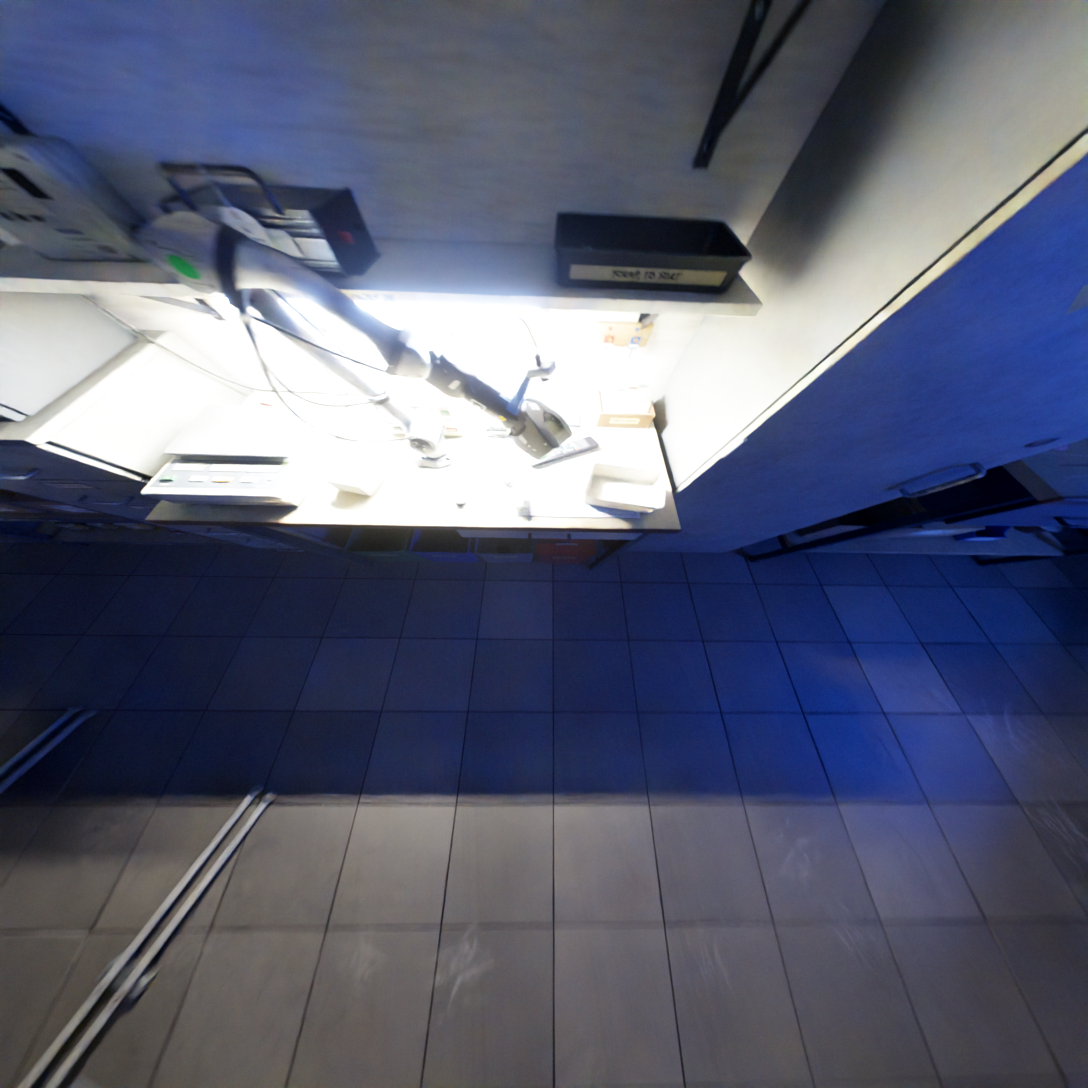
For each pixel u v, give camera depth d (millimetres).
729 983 775
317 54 337
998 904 862
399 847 887
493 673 1137
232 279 307
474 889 848
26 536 1196
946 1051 731
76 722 997
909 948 814
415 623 1224
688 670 1161
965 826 947
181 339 697
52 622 1186
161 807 917
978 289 262
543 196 450
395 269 435
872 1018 753
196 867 828
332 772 972
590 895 848
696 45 329
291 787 950
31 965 759
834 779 999
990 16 225
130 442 600
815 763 1020
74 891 825
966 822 952
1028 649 1240
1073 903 867
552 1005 750
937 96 255
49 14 316
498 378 802
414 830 907
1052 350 320
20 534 1200
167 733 1013
